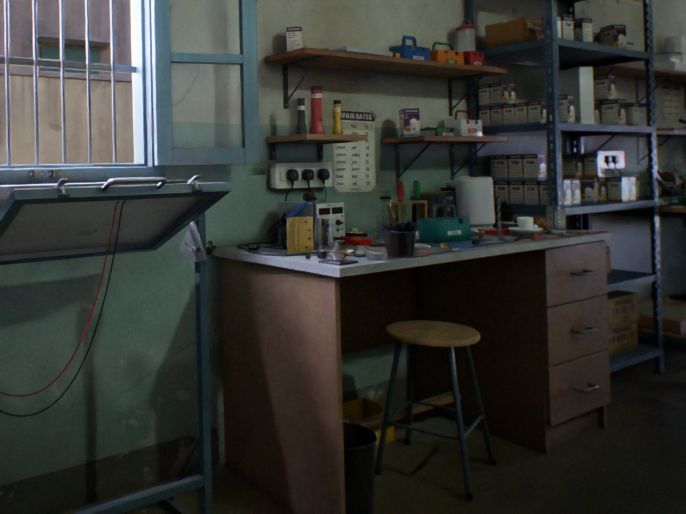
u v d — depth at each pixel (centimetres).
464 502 198.4
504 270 242.4
